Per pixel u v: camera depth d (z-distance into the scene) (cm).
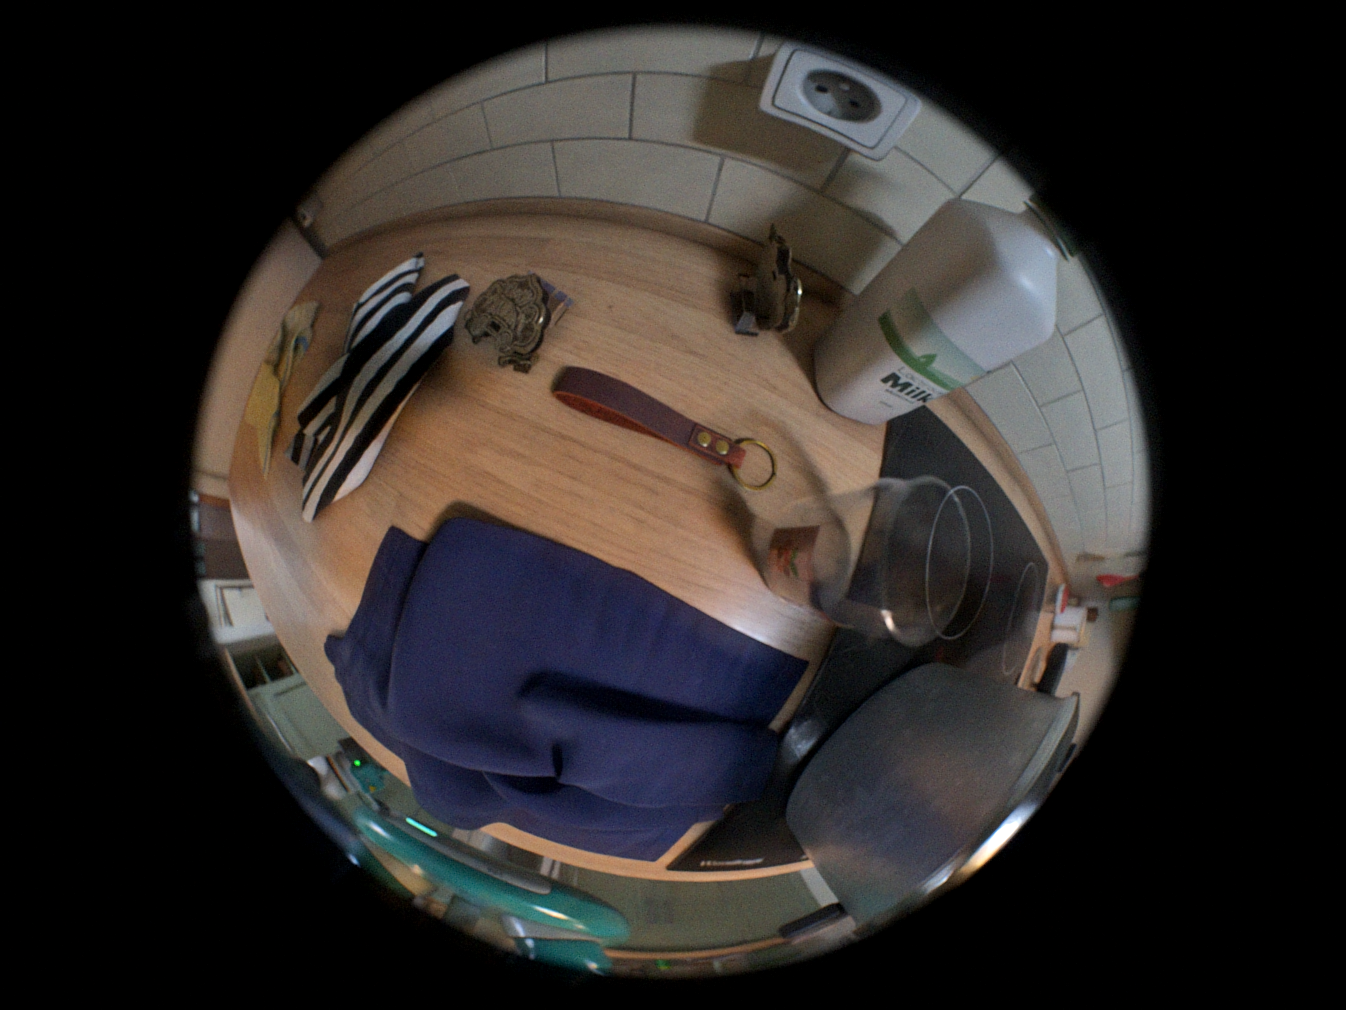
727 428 18.8
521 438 17.4
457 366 17.4
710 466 18.4
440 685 12.0
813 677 17.4
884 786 9.0
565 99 5.6
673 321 19.3
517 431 17.4
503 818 12.7
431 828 13.4
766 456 18.9
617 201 18.0
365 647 13.0
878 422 19.1
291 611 12.1
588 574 16.8
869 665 17.5
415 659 11.2
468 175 12.8
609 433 18.0
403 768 12.3
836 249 15.9
